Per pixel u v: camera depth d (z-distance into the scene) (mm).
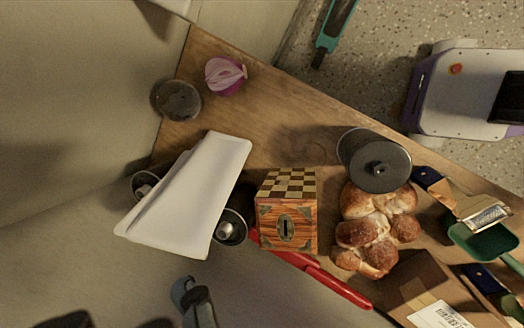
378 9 945
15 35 195
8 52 196
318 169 406
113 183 424
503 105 715
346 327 385
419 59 960
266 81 383
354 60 1023
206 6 408
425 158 356
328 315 389
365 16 964
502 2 843
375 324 423
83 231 316
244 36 624
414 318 361
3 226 274
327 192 414
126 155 421
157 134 480
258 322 320
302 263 402
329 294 435
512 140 961
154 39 338
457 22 893
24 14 193
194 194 308
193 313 100
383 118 1063
